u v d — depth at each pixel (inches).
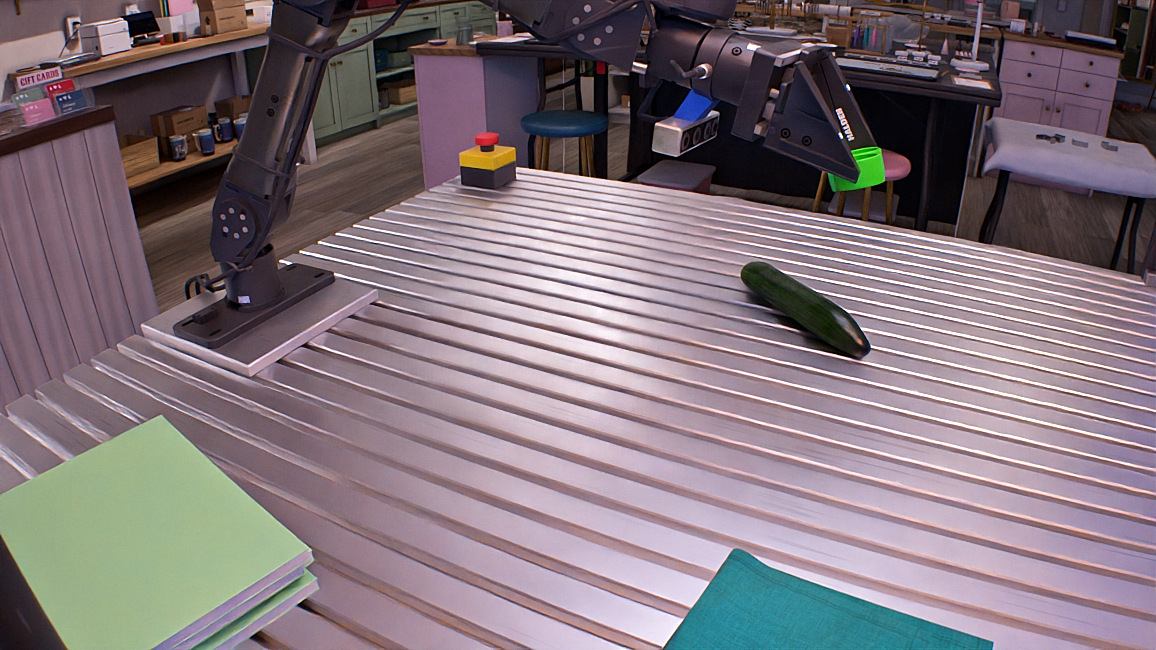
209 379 27.07
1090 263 124.51
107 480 19.41
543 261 36.85
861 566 18.86
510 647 17.05
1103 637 15.97
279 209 29.23
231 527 18.05
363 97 201.41
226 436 23.89
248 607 16.55
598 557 19.40
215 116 167.11
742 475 22.48
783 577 18.50
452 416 25.22
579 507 21.15
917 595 17.99
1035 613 16.94
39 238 66.96
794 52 22.44
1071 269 36.77
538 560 19.63
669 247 38.45
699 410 25.71
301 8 24.11
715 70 23.25
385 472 22.46
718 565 19.08
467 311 32.07
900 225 139.43
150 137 143.84
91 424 24.22
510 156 47.87
